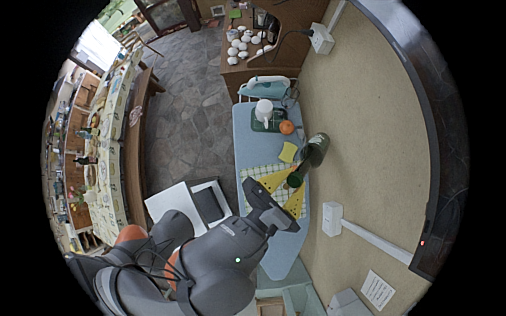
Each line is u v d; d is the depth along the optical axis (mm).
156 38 1687
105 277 60
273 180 288
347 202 415
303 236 667
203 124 1571
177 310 80
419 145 128
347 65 305
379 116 240
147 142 1563
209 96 1592
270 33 586
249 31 649
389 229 200
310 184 794
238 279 141
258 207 256
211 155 1552
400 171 188
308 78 624
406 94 135
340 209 436
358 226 330
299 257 962
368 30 149
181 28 1687
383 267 172
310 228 784
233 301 117
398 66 125
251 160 688
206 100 1587
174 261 157
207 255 167
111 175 815
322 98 531
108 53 1087
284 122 648
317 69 505
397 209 186
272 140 693
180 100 1590
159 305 76
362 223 318
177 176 1541
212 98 1588
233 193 1531
